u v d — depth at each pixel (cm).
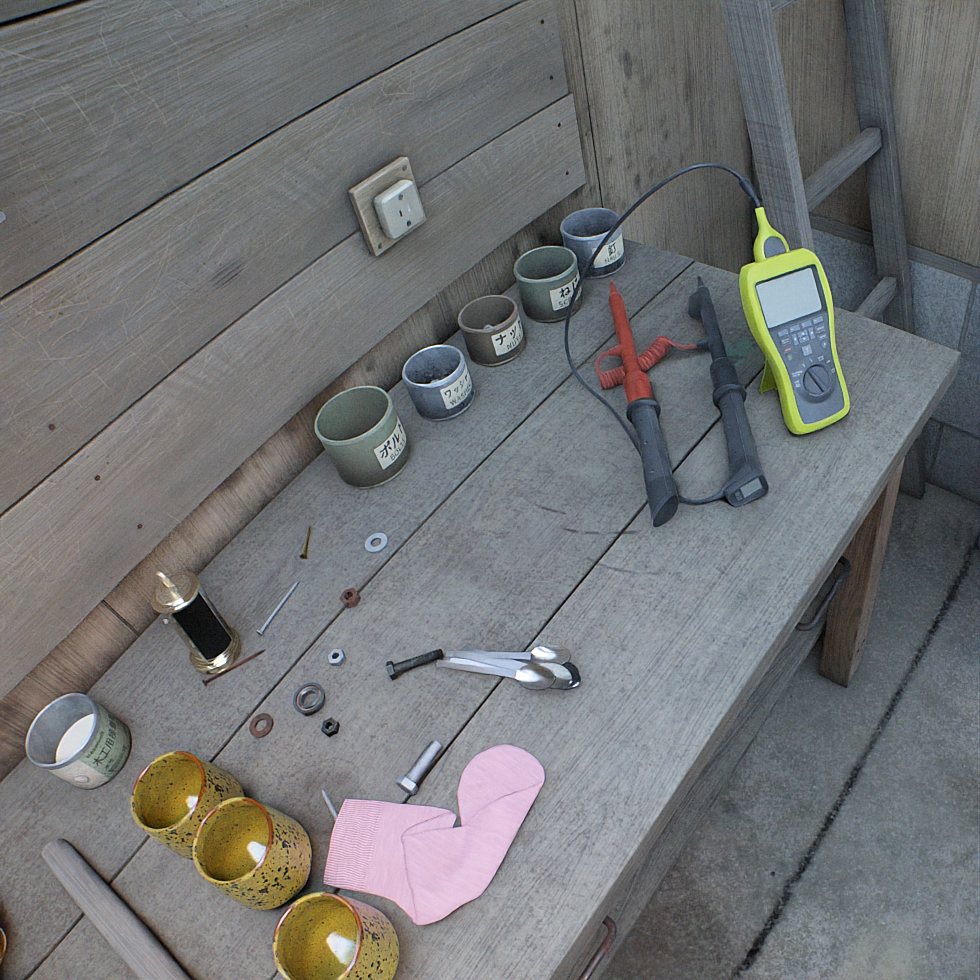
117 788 70.6
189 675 77.6
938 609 179.0
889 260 148.8
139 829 68.5
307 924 59.9
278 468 89.8
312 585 83.5
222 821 62.5
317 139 72.1
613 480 90.6
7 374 56.8
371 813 69.6
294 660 78.6
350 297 85.8
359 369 94.5
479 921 65.0
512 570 84.2
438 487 90.6
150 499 73.8
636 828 69.5
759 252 83.5
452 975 62.5
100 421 65.6
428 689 76.8
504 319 103.6
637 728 74.5
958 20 112.7
